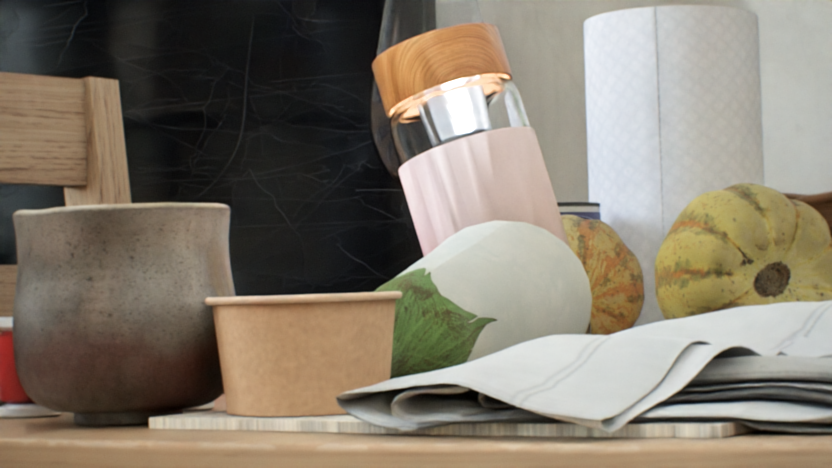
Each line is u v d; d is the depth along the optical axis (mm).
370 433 658
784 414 587
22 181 1308
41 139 1325
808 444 553
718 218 915
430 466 606
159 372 720
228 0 1663
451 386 624
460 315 782
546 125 1723
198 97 1675
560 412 596
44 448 673
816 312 756
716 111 1277
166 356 721
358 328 698
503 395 609
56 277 723
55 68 1746
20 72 1764
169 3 1690
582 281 867
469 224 961
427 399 648
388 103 994
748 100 1295
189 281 730
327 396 693
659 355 629
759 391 612
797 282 925
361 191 1603
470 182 963
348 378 696
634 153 1283
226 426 695
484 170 963
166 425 710
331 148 1616
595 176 1314
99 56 1723
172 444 650
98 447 663
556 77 1719
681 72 1275
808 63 1616
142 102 1702
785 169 1624
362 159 1602
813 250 922
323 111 1619
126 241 719
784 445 556
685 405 609
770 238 913
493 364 642
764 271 920
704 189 1271
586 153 1706
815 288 926
